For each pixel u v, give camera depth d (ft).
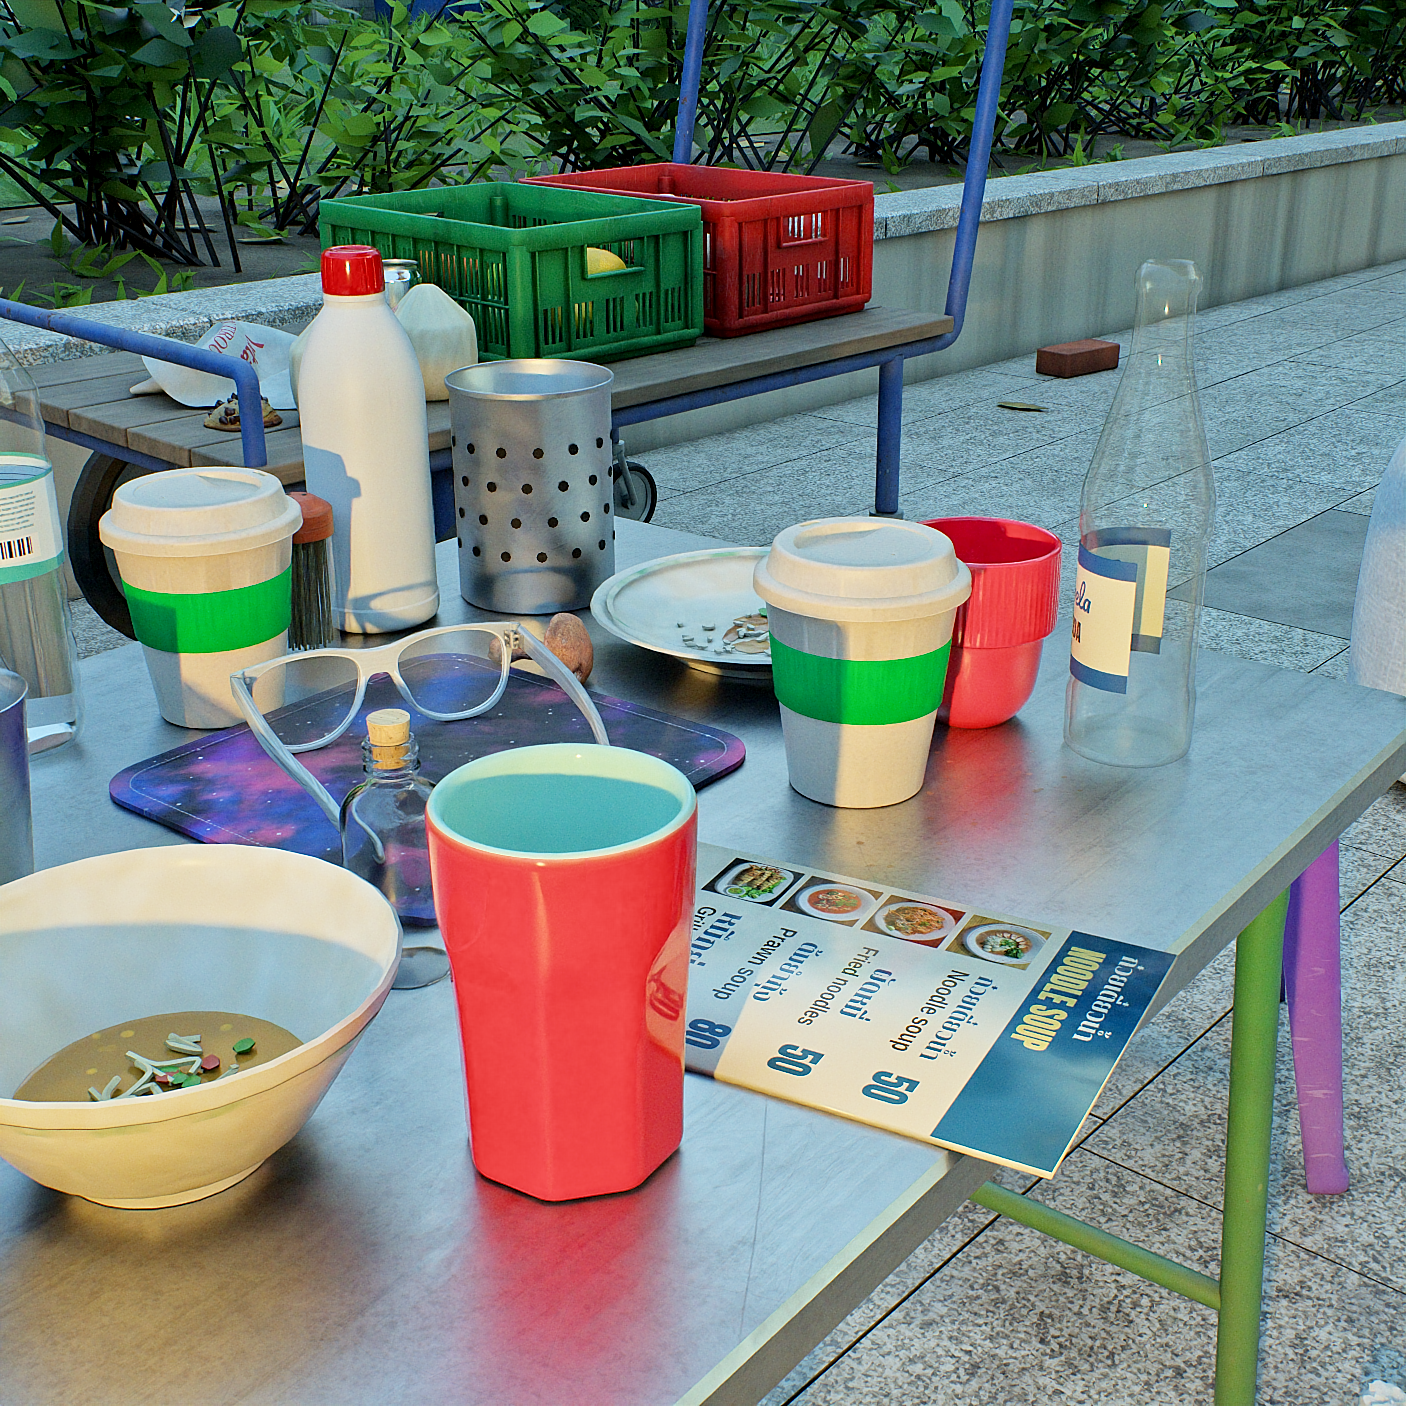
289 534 2.824
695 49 9.050
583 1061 1.719
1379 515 6.632
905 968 2.183
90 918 1.988
